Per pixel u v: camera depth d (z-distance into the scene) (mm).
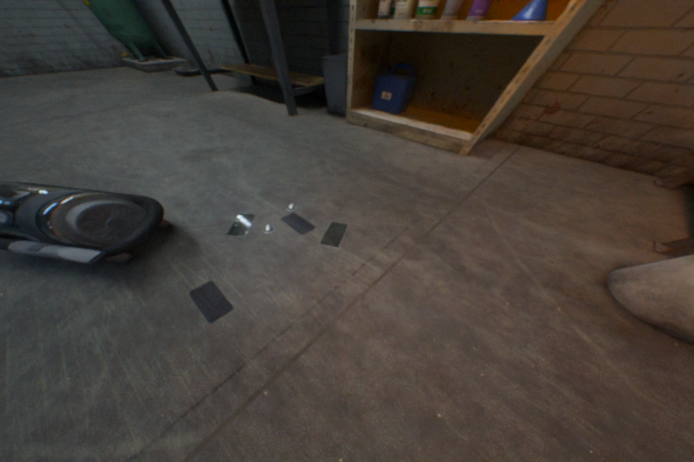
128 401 359
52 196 392
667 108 732
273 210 714
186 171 891
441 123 1087
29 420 342
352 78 1088
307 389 372
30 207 374
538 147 1050
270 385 376
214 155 994
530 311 472
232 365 397
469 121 1109
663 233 645
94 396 364
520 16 632
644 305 445
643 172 889
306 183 830
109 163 937
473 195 779
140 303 482
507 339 431
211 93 1790
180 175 869
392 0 858
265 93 1797
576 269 551
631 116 794
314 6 1196
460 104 1109
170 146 1061
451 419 345
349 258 574
